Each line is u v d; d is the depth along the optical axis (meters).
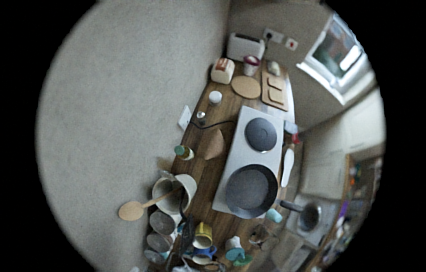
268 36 0.433
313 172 0.911
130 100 0.144
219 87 0.557
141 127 0.196
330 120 0.764
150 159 0.261
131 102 0.148
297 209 0.238
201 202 0.392
